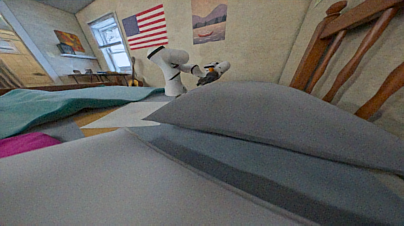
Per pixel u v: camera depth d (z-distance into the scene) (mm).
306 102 178
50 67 1802
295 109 158
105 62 2228
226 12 1008
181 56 591
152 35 1463
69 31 1917
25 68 2883
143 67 1842
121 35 1682
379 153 111
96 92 828
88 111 400
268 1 862
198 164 162
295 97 194
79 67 2123
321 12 609
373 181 135
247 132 166
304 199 116
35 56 1656
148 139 226
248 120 165
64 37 1880
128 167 66
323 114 149
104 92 829
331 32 400
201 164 162
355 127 132
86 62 2200
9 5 1417
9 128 260
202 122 193
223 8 1003
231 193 69
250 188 127
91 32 1976
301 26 840
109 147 88
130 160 75
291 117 151
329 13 438
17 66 2778
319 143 131
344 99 360
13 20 1452
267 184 132
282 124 151
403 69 198
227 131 182
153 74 1821
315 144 133
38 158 64
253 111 172
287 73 911
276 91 220
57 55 1851
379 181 136
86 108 436
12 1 1429
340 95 378
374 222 98
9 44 2685
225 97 216
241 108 180
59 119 329
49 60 1788
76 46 2029
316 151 137
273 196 119
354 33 378
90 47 2209
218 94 228
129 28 1570
